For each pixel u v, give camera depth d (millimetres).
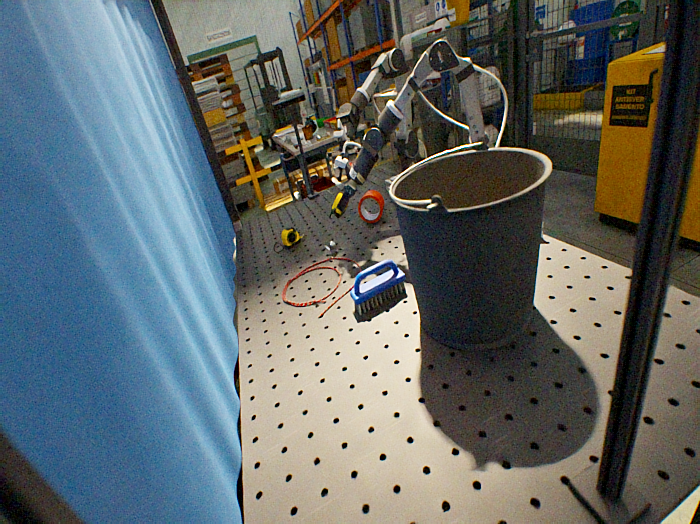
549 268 775
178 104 1209
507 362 598
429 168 745
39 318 246
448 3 2906
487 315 593
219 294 859
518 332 633
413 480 480
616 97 1931
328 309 892
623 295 648
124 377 323
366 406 607
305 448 571
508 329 615
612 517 375
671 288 629
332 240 1252
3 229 236
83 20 528
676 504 378
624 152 1985
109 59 595
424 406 573
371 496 478
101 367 296
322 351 762
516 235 527
